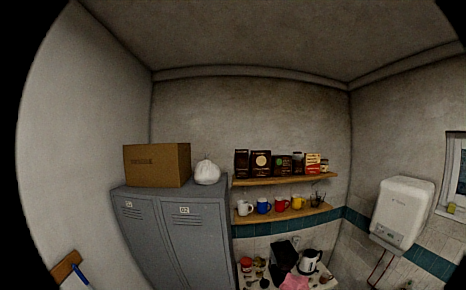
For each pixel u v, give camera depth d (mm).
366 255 727
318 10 346
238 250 1023
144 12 265
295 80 1002
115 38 316
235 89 945
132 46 447
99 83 327
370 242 738
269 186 1024
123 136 572
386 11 177
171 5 290
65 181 171
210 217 503
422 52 229
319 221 1121
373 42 418
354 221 996
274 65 905
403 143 574
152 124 868
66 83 137
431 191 263
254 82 961
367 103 881
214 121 939
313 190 1085
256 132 986
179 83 880
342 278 893
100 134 389
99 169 379
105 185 408
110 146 465
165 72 815
